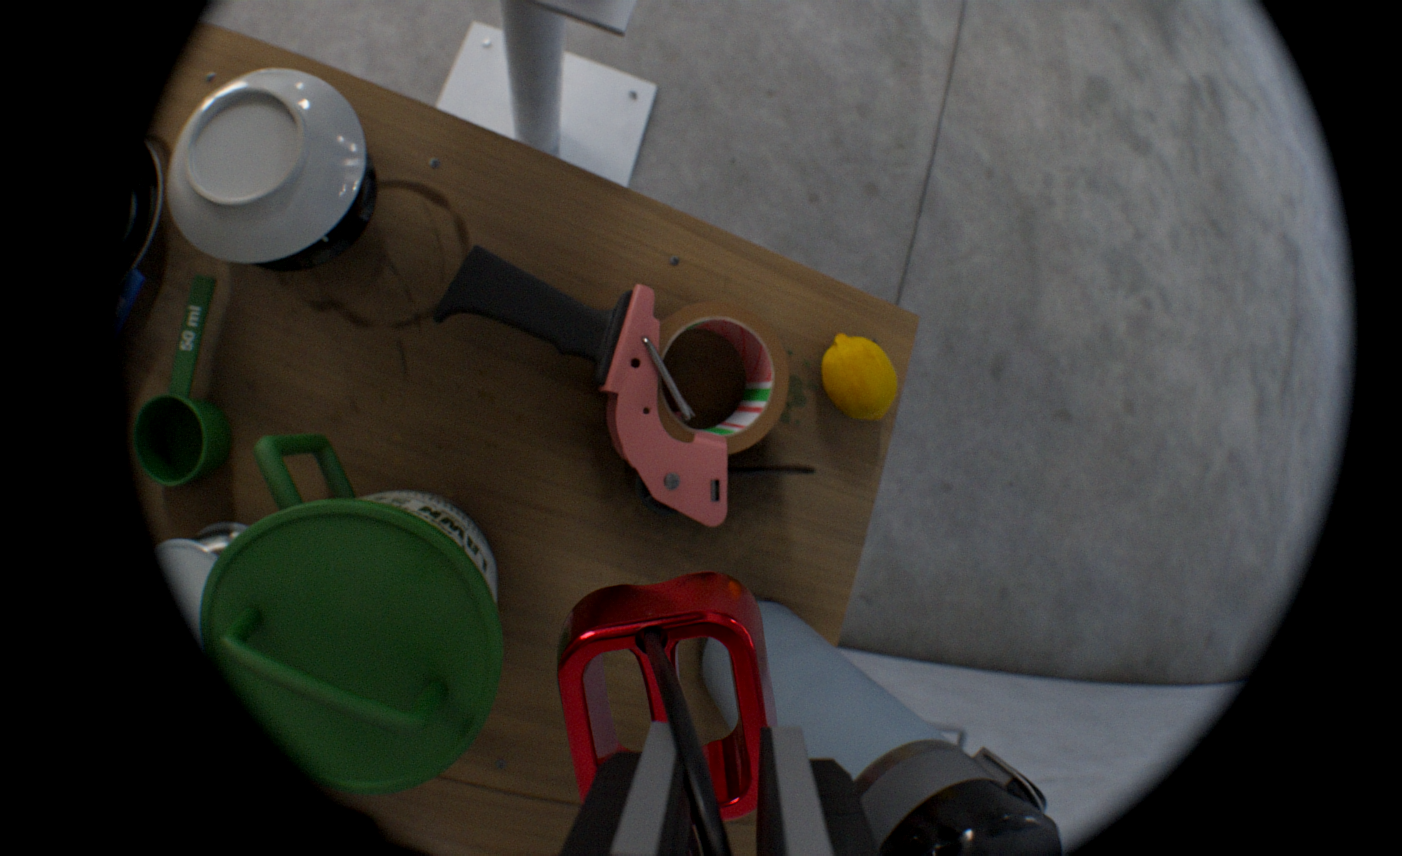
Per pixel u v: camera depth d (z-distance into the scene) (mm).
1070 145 1819
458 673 224
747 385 400
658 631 127
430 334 345
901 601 1380
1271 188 2353
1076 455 1641
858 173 1504
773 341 360
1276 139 2478
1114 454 1700
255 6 1050
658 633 127
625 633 125
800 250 1414
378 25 1143
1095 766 832
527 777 325
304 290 322
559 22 809
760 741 84
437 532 229
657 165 1318
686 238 410
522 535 347
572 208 385
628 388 321
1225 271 2071
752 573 393
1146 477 1743
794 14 1508
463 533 280
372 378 330
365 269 336
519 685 333
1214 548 1846
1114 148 1905
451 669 223
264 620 200
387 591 219
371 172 314
